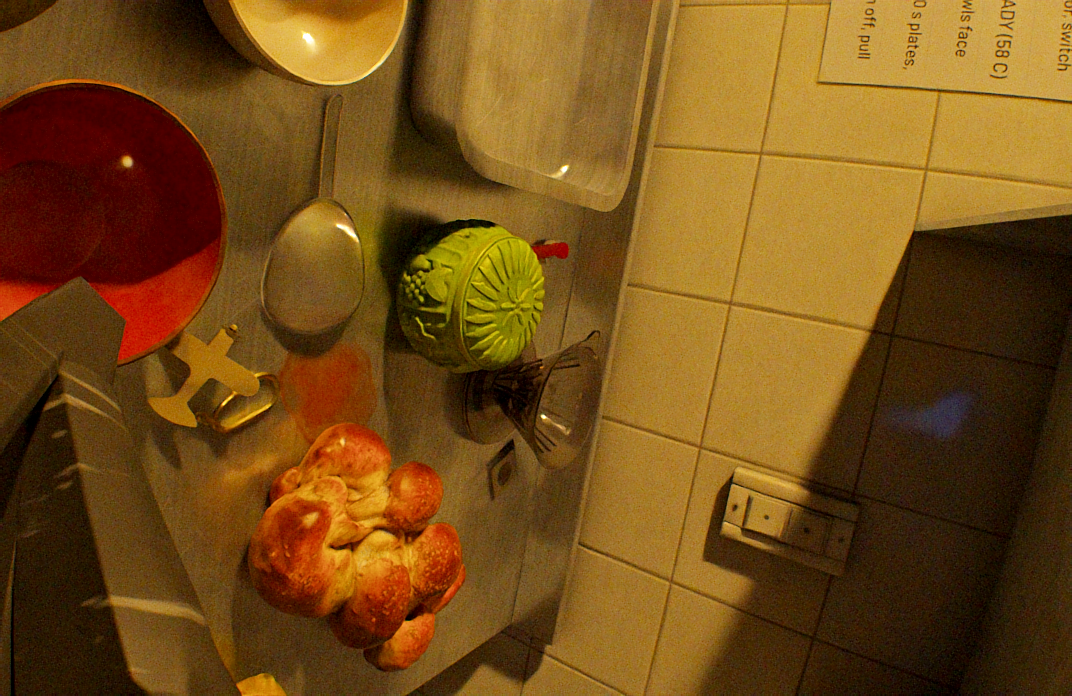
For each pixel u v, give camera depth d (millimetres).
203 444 355
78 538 63
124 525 67
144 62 283
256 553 371
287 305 386
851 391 573
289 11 331
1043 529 411
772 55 604
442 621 609
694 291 647
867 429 567
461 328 433
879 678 558
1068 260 483
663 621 668
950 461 531
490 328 444
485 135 511
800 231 594
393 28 341
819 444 588
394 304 465
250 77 332
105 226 276
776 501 593
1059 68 480
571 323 688
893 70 548
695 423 648
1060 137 483
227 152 331
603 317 669
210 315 344
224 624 390
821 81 580
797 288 597
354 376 445
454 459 570
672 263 659
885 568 558
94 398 80
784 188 601
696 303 646
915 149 542
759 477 604
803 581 595
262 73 338
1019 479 503
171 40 291
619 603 694
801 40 590
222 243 273
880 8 551
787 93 598
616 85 593
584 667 717
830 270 581
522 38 524
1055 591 347
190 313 267
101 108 240
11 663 59
